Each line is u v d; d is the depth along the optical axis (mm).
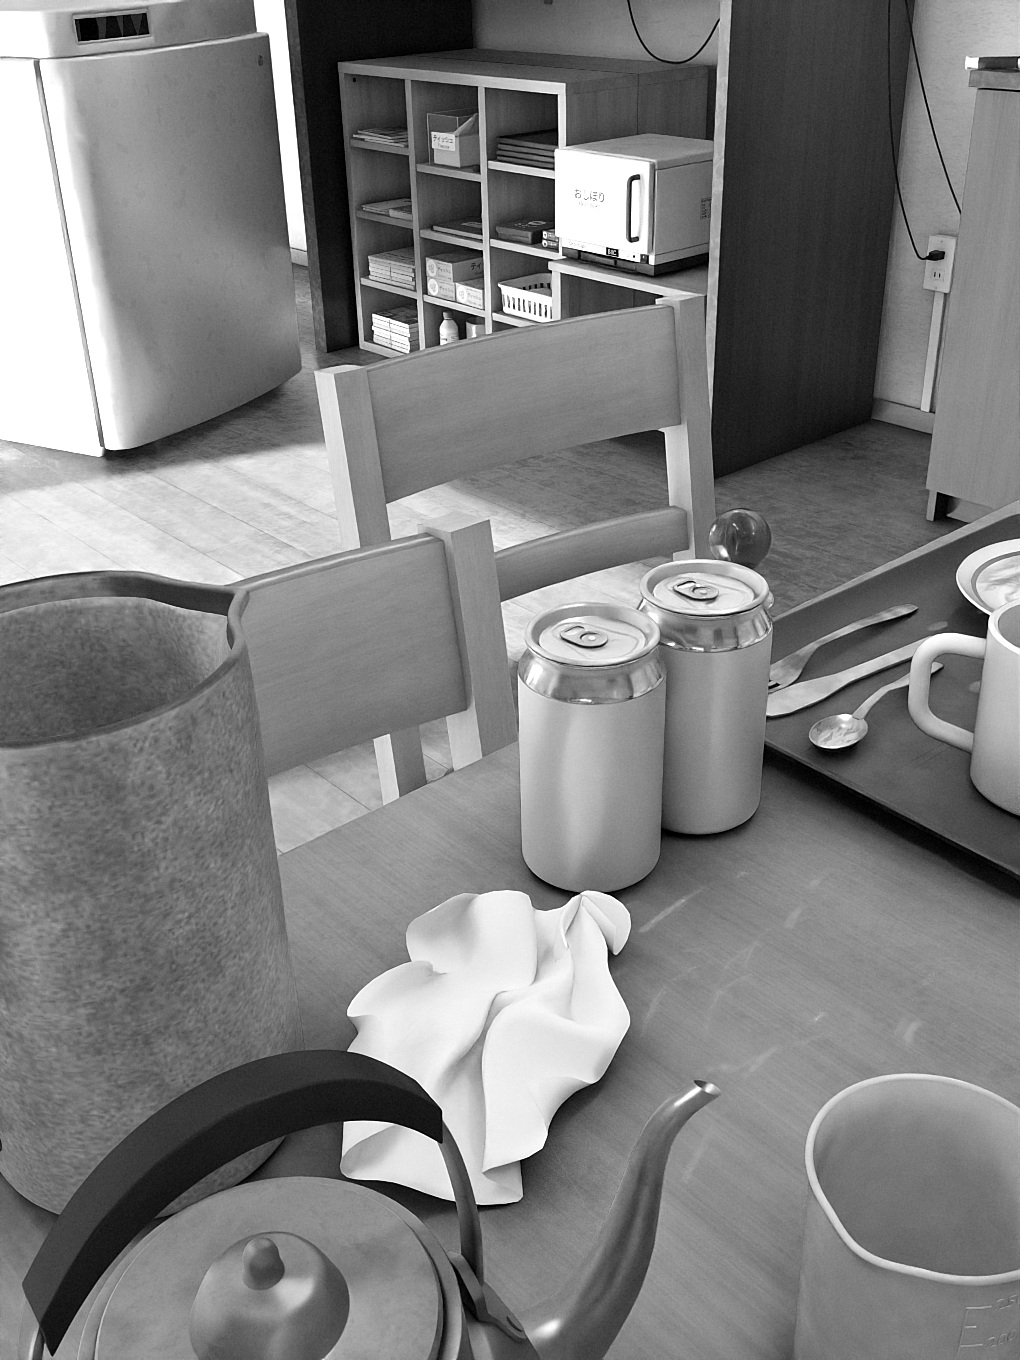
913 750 738
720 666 632
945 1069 545
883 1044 558
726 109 2724
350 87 3776
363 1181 503
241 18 3321
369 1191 339
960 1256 434
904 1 2964
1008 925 620
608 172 3054
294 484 3146
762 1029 567
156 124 3083
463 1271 338
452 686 859
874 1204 434
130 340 3182
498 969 579
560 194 3188
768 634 643
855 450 3254
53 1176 473
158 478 3201
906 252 3235
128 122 3019
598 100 3237
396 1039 549
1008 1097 531
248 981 467
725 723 648
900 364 3349
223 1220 328
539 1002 539
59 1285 259
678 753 657
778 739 751
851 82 2942
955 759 730
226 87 3256
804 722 766
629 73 3309
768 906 636
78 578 486
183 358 3324
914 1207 434
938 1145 420
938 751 737
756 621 637
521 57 3730
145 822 411
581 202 3146
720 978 594
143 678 504
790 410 3207
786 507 2956
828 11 2818
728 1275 465
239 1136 271
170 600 482
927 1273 353
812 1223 387
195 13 3155
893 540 2789
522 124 3474
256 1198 334
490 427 1236
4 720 494
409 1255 318
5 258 3157
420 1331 301
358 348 4126
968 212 2558
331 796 2025
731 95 2719
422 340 3885
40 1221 491
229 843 440
